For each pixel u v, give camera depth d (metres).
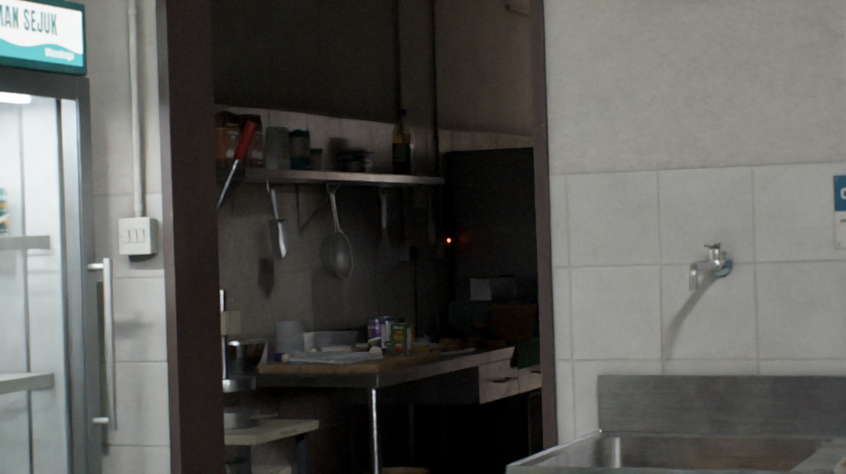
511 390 6.631
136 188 4.171
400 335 5.911
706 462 3.579
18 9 3.901
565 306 3.789
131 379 4.206
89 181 4.133
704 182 3.670
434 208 7.860
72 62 4.090
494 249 7.907
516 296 7.869
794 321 3.601
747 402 3.621
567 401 3.789
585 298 3.771
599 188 3.757
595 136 3.766
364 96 7.213
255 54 6.344
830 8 3.574
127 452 4.211
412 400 6.424
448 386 6.369
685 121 3.690
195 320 4.231
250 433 5.134
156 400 4.180
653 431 3.698
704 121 3.675
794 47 3.602
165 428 4.171
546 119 3.799
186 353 4.187
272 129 6.188
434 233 7.185
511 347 6.629
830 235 3.572
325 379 5.584
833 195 3.567
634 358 3.731
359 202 7.120
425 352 6.063
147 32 4.187
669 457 3.608
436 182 7.226
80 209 4.101
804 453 3.503
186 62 4.230
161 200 4.170
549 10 3.803
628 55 3.736
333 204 6.894
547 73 3.806
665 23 3.705
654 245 3.712
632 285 3.731
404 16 7.628
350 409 6.978
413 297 7.606
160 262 4.172
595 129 3.765
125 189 4.214
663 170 3.705
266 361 5.988
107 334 4.092
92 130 4.248
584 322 3.773
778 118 3.616
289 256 6.529
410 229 7.599
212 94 4.343
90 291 4.122
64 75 4.052
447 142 8.031
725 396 3.639
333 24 6.960
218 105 6.069
